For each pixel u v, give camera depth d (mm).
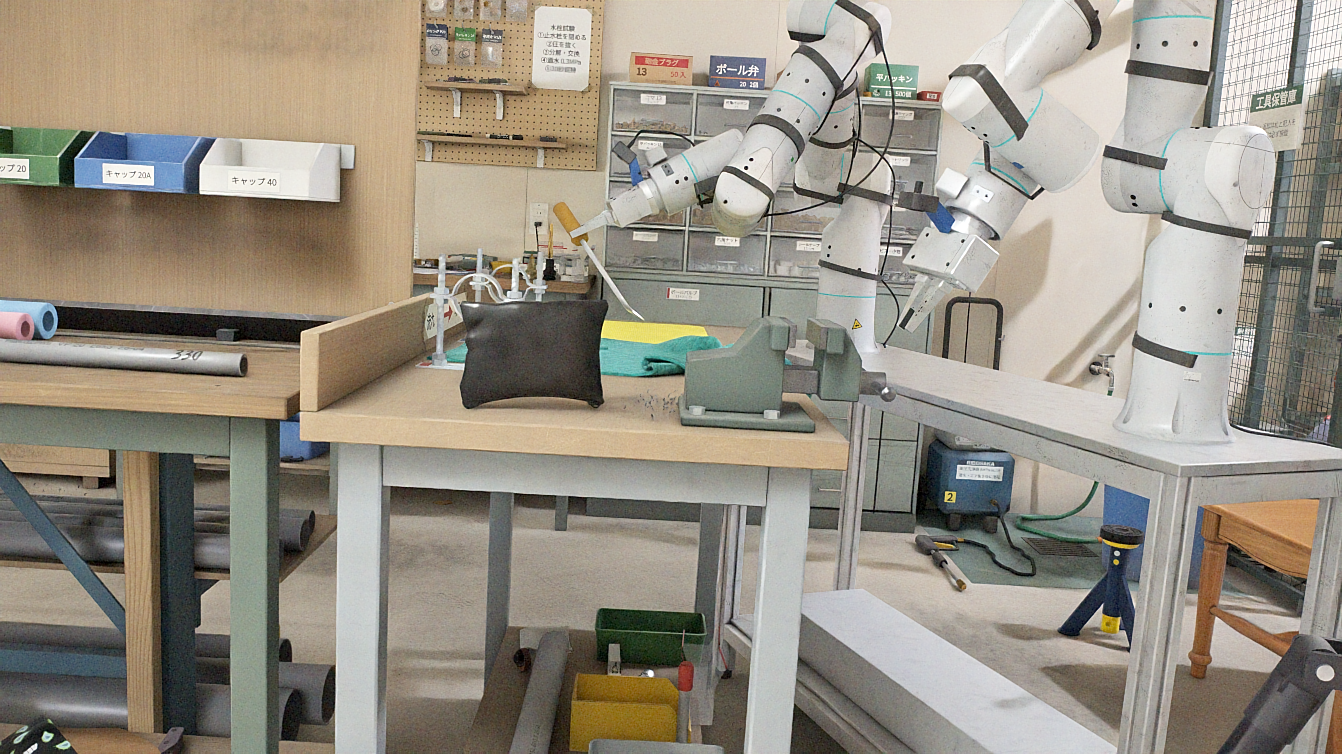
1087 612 2908
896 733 1930
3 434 1104
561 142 3967
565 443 1056
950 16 3942
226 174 1427
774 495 1096
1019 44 1374
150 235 1586
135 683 1699
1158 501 1294
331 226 1587
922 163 3907
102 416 1102
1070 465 1437
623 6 3925
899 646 2104
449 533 3509
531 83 3936
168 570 1722
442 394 1196
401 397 1161
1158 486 1294
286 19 1544
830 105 2084
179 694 1783
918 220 3884
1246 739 746
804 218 3779
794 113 1873
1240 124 3769
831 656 2146
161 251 1589
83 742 1547
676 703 1844
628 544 3508
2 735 1618
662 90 3707
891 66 3766
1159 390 1439
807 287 3717
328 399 1084
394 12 1545
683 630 2218
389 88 1560
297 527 1949
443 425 1052
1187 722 2400
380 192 1581
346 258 1594
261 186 1429
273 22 1545
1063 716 1827
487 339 1101
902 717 1913
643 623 2216
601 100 3971
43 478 3862
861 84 3973
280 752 1628
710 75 3765
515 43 3916
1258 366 3560
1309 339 4126
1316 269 3128
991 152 1513
